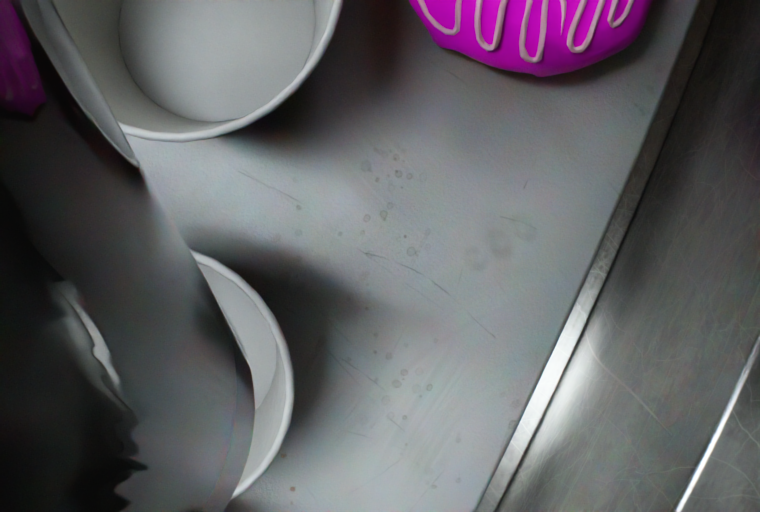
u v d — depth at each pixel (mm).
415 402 279
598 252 290
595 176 275
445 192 274
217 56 262
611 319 271
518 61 245
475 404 280
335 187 272
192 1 260
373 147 272
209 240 272
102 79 235
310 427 279
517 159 274
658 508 184
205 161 270
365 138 271
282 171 271
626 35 244
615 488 211
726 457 175
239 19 261
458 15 236
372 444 280
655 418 207
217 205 271
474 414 280
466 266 276
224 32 262
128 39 261
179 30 261
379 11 268
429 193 274
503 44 240
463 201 274
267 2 261
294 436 279
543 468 272
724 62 259
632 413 223
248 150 270
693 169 252
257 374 271
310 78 269
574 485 239
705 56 280
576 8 237
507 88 272
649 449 203
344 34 268
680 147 272
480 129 272
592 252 277
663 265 246
